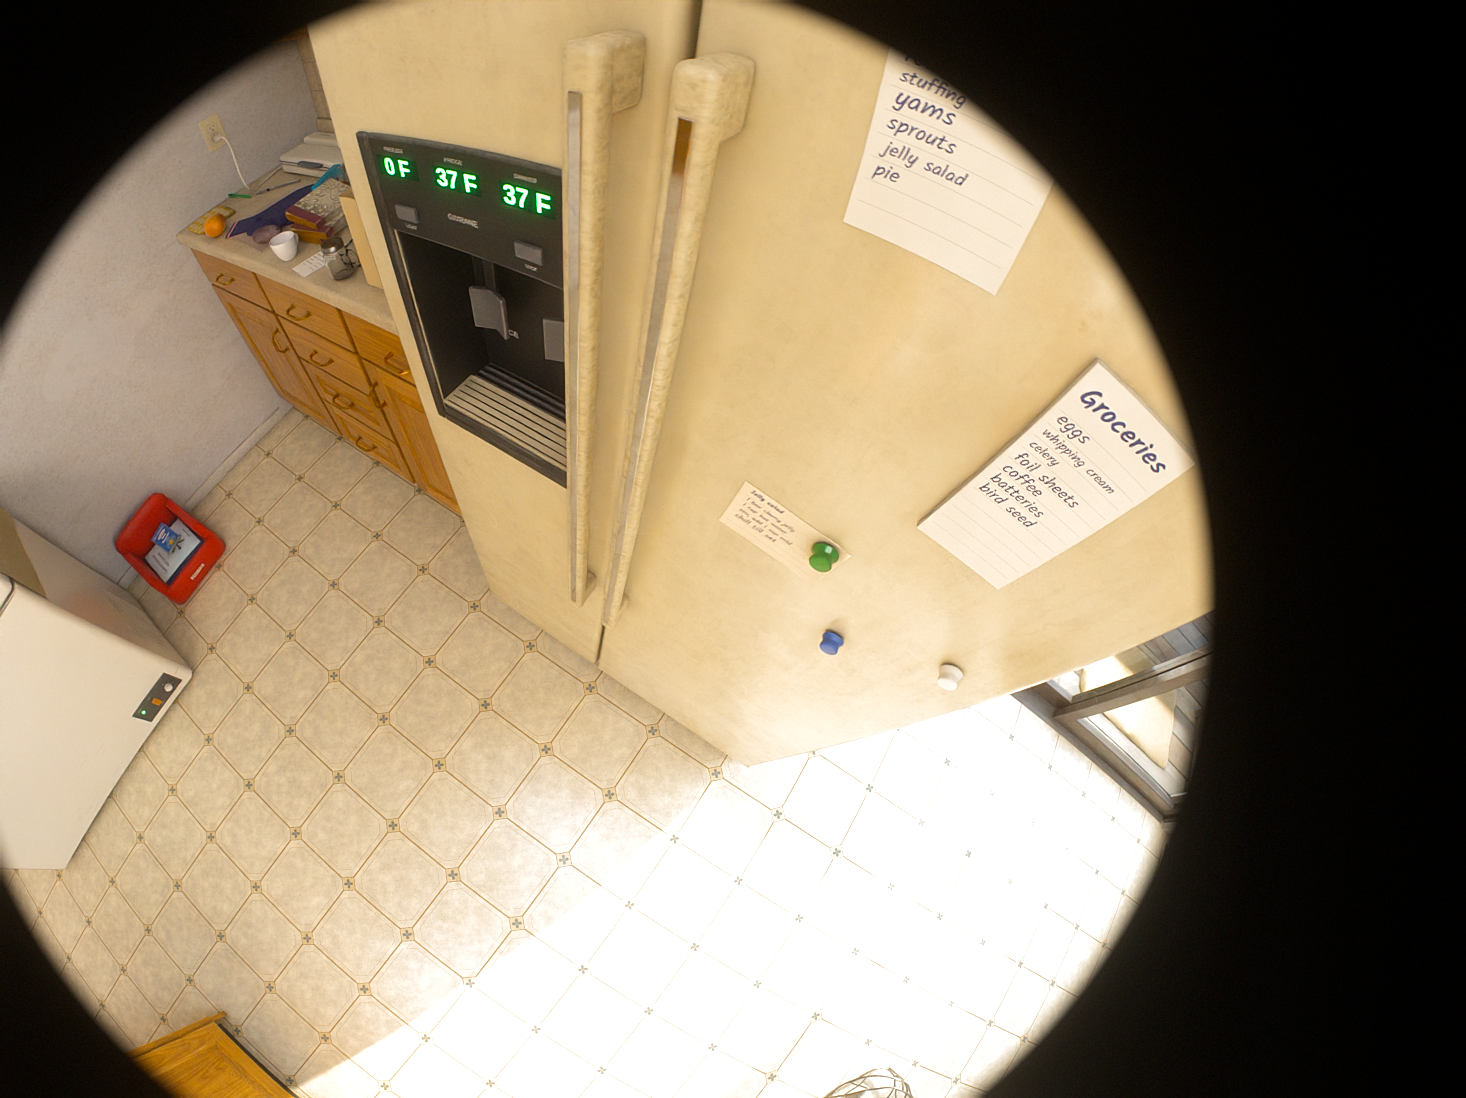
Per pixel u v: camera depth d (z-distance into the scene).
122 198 0.914
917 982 1.229
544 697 1.574
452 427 0.809
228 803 1.431
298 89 1.104
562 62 0.205
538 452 0.714
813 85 0.188
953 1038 1.140
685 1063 1.178
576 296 0.358
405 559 1.739
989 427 0.289
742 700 0.994
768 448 0.447
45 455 1.152
